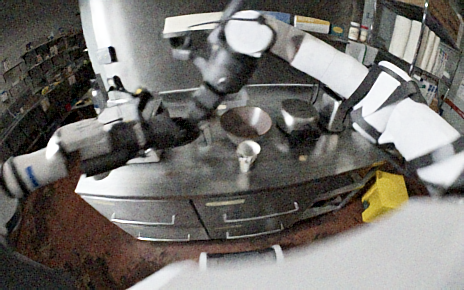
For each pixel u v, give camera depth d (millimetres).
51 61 2013
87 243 963
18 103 1225
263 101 1103
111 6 600
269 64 998
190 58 300
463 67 730
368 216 1131
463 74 766
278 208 772
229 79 287
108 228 1144
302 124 750
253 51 225
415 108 146
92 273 756
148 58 864
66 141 186
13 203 90
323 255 57
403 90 161
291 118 765
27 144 1493
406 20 512
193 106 323
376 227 63
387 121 199
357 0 699
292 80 1088
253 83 1075
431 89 713
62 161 185
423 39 450
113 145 273
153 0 650
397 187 985
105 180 599
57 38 1911
